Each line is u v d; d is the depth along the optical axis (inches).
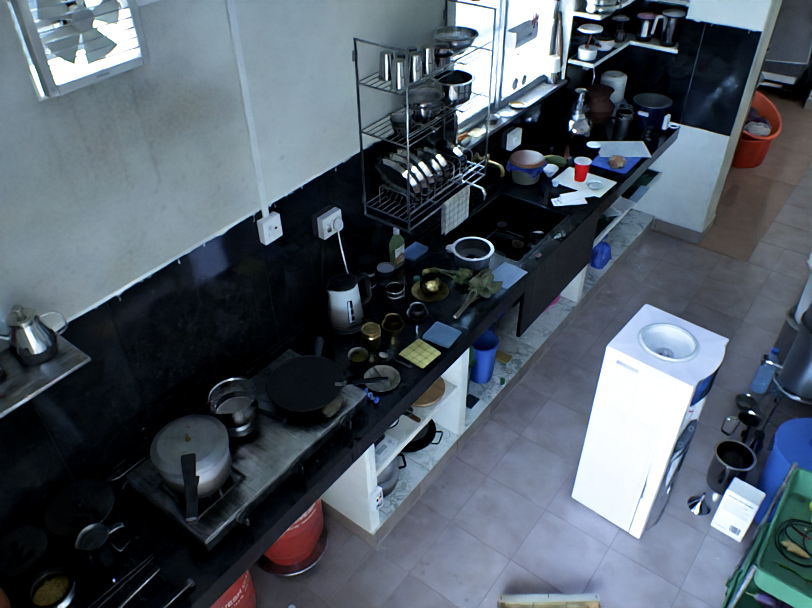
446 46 106.00
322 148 102.45
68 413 83.43
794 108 248.89
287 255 105.17
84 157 72.61
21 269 71.72
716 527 118.05
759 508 117.14
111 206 77.45
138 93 74.76
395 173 108.76
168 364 93.77
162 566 82.11
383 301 120.07
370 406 101.11
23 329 69.08
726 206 198.57
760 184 207.73
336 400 97.64
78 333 80.22
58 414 82.31
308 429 93.63
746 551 102.24
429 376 106.98
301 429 93.66
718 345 99.25
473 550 116.23
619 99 174.27
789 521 87.11
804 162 217.60
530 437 134.72
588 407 140.36
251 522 86.47
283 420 86.59
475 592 110.49
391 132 114.59
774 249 181.50
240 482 87.15
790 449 108.62
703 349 98.68
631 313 162.86
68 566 82.42
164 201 83.04
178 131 80.83
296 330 114.38
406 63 94.90
